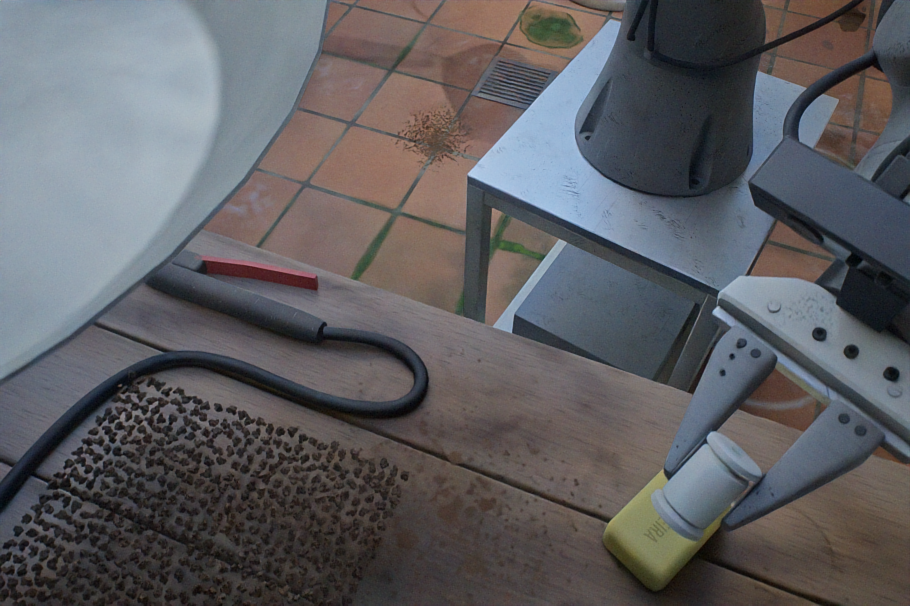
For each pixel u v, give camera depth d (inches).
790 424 60.07
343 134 80.72
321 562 18.09
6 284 6.87
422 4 95.71
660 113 35.45
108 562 19.68
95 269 6.96
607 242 36.37
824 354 13.29
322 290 25.14
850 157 79.07
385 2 95.91
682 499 13.06
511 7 95.42
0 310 6.69
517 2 96.11
